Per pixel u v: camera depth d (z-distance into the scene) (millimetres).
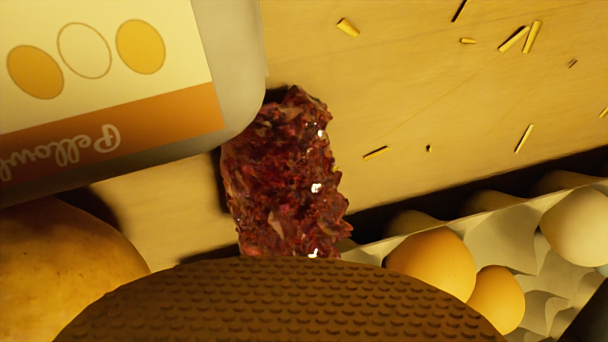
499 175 300
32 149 108
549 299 416
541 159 300
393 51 210
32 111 102
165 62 102
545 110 268
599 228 274
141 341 103
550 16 221
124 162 118
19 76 96
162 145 118
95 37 95
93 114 106
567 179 289
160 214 239
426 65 221
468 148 272
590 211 279
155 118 112
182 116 113
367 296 125
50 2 88
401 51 211
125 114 109
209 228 257
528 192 319
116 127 110
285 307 119
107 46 96
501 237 315
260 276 133
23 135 105
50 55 95
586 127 290
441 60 221
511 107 258
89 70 99
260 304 120
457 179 290
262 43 128
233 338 105
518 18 217
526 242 306
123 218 234
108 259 170
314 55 200
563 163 311
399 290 129
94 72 100
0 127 102
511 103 256
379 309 120
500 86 244
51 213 168
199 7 97
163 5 94
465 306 122
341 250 258
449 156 272
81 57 97
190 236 257
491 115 258
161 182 225
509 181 308
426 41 211
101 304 117
